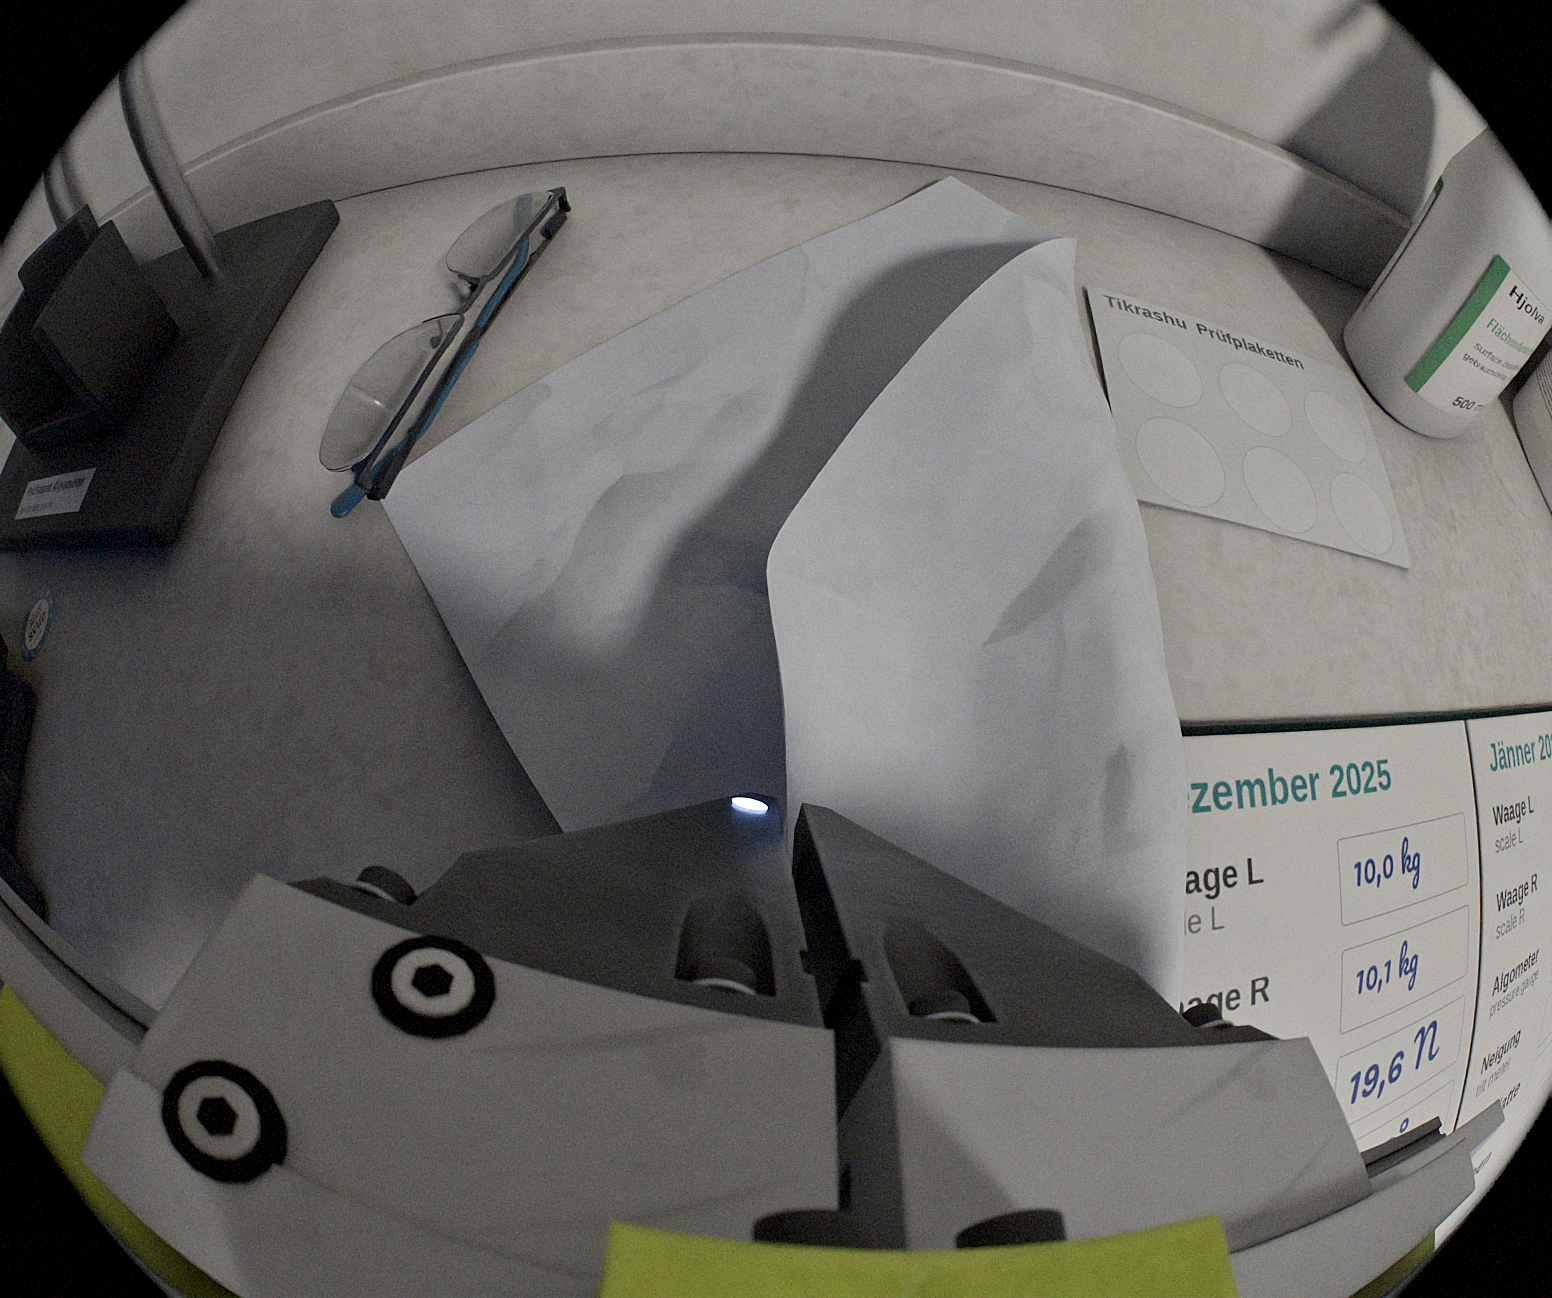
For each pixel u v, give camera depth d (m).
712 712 0.155
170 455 0.165
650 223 0.218
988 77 0.192
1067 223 0.227
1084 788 0.128
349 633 0.166
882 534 0.155
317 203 0.207
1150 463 0.187
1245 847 0.144
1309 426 0.198
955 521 0.152
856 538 0.152
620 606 0.159
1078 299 0.211
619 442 0.180
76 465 0.166
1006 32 0.185
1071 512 0.143
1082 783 0.129
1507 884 0.136
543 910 0.056
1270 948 0.135
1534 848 0.139
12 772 0.136
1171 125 0.193
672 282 0.207
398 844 0.149
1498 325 0.134
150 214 0.198
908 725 0.151
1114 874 0.118
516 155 0.228
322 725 0.158
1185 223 0.235
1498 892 0.136
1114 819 0.123
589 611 0.159
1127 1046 0.050
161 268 0.204
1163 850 0.118
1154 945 0.112
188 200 0.162
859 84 0.202
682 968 0.058
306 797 0.151
